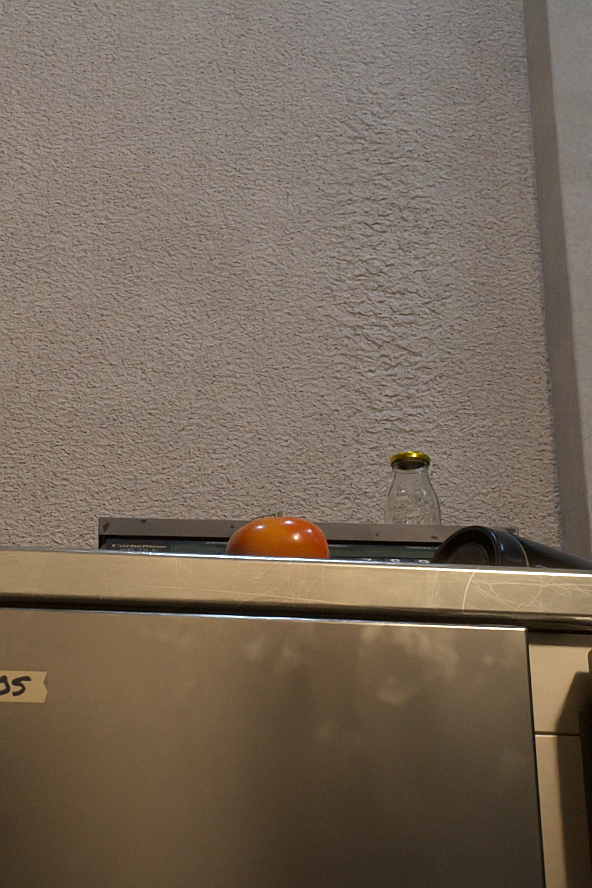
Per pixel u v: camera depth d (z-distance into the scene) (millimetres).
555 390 2250
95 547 2083
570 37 2371
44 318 2191
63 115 2313
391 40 2445
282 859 997
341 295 2272
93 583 1092
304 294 2264
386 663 1053
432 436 2212
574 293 2212
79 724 1009
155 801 998
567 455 2186
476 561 1297
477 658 1063
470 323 2286
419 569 1131
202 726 1019
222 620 1047
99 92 2336
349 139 2369
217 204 2296
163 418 2163
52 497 2099
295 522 1210
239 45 2402
